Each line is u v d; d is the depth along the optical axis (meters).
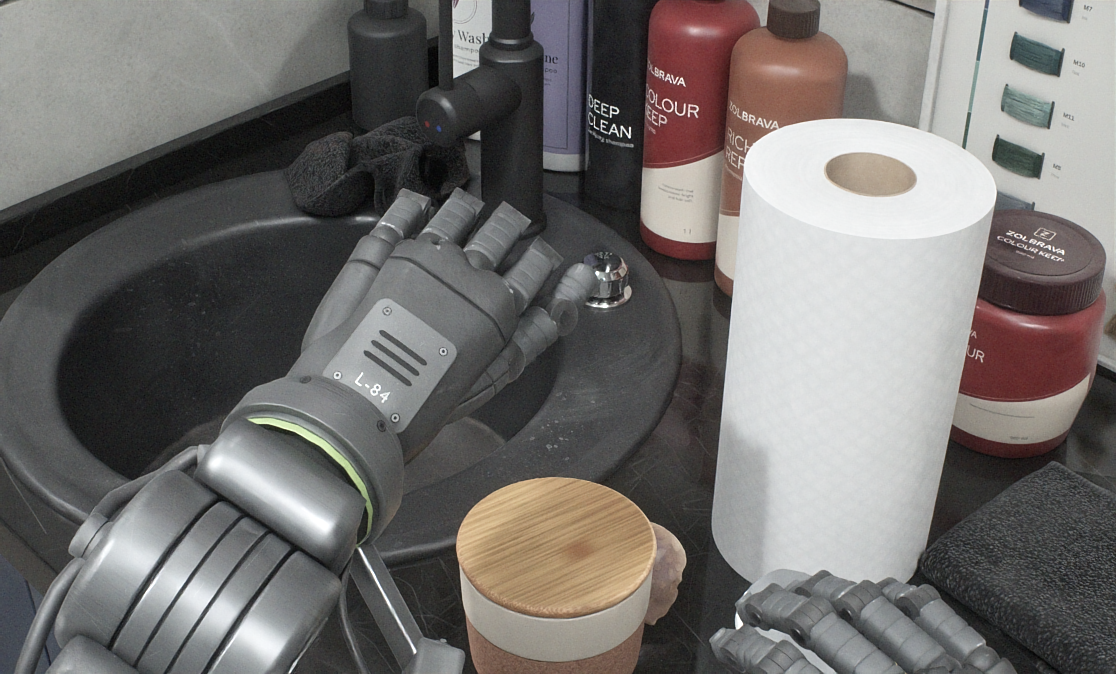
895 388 0.715
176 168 1.180
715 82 1.008
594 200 1.166
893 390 0.715
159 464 1.143
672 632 0.780
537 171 1.088
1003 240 0.869
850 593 0.496
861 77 1.075
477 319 0.533
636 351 0.988
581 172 1.204
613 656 0.671
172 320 1.121
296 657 0.429
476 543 0.673
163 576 0.424
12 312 1.017
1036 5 0.909
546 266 0.570
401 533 0.835
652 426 0.922
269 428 0.486
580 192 1.176
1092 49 0.896
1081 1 0.888
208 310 1.142
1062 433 0.898
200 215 1.136
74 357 1.011
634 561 0.664
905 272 0.676
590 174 1.155
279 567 0.445
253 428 0.468
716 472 0.830
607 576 0.656
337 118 1.285
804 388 0.724
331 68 1.287
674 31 0.997
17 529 0.841
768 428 0.751
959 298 0.702
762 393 0.744
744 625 0.505
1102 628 0.745
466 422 1.190
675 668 0.759
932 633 0.491
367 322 0.521
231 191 1.166
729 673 0.756
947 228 0.674
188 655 0.422
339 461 0.478
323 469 0.469
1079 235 0.875
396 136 1.209
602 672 0.673
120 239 1.106
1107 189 0.928
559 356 1.004
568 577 0.655
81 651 0.420
